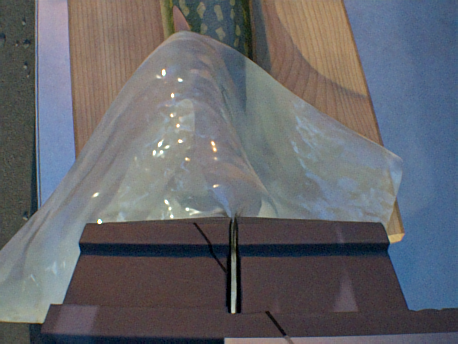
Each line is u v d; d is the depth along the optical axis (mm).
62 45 357
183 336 58
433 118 335
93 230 77
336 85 317
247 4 295
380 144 306
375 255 74
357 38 353
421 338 57
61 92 346
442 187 321
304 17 331
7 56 1325
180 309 62
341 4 334
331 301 67
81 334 58
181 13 294
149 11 335
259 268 73
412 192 321
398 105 338
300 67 321
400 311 60
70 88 347
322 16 331
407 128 333
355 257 74
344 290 68
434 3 360
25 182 1223
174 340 58
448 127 333
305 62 322
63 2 367
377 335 57
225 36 282
